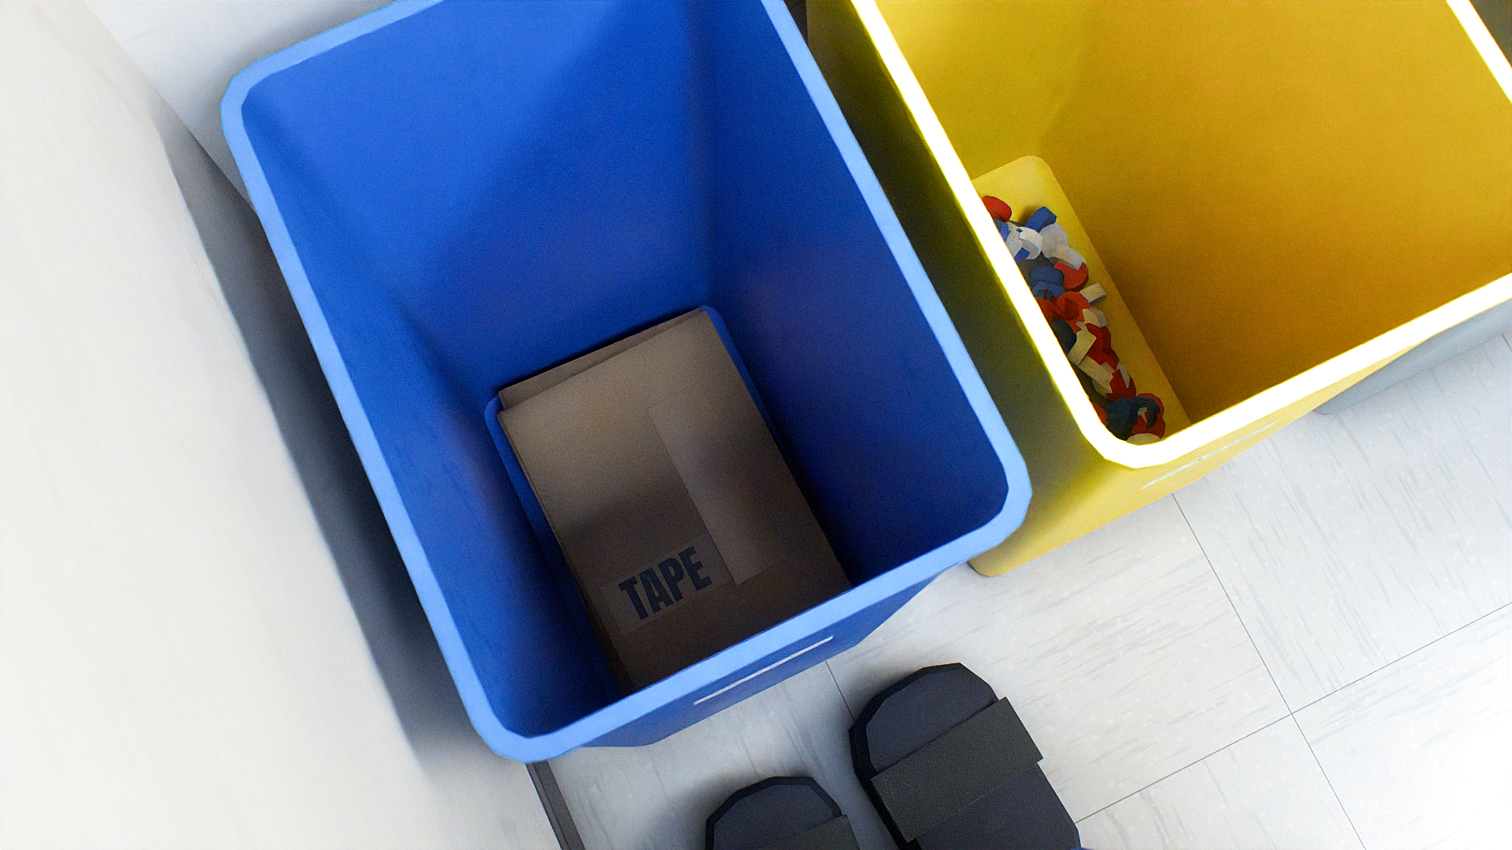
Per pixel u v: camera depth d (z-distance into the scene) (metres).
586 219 1.086
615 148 1.013
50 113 0.606
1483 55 0.785
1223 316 1.164
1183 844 1.227
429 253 1.028
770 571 1.210
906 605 1.272
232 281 0.841
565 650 1.110
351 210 0.933
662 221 1.144
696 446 1.233
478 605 0.812
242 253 0.918
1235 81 1.011
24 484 0.400
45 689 0.355
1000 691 1.256
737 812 1.152
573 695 1.035
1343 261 0.980
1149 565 1.279
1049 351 0.749
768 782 1.167
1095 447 0.738
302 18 0.879
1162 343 1.285
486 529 0.986
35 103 0.590
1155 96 1.120
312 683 0.610
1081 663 1.261
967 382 0.745
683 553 1.213
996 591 1.275
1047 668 1.260
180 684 0.451
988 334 0.862
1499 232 0.828
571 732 0.707
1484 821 1.231
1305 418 1.308
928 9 1.035
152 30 0.830
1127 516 1.289
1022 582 1.276
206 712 0.463
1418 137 0.858
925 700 1.167
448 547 0.802
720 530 1.217
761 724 1.250
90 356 0.511
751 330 1.213
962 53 1.118
